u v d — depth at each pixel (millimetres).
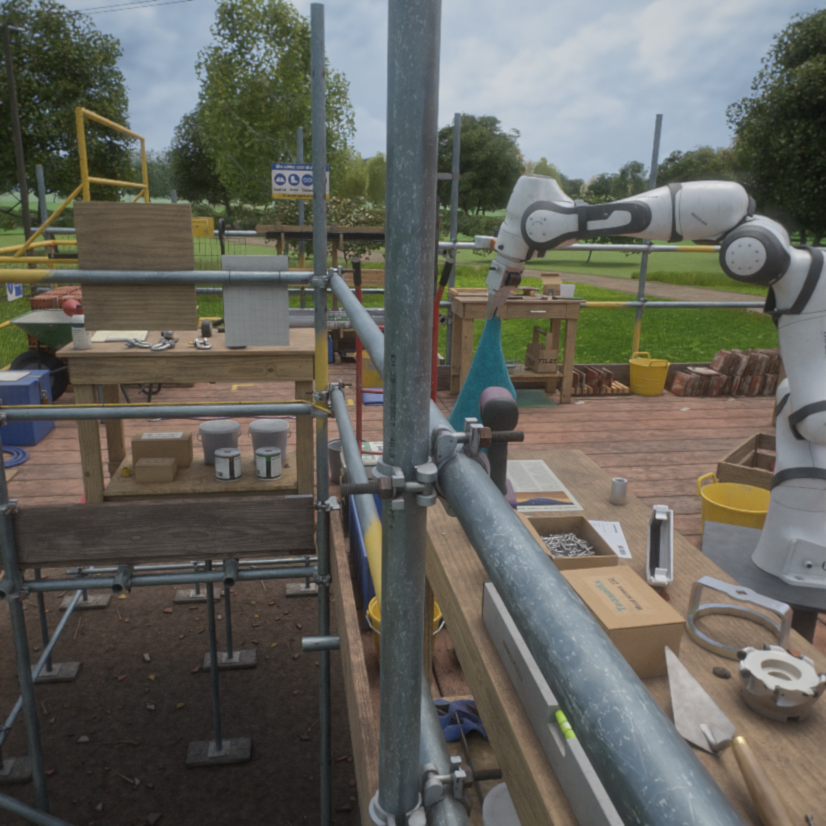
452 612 1214
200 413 2851
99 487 3024
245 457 3478
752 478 3236
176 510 2932
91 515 2884
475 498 671
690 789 334
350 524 2960
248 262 2776
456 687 2203
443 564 1212
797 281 1357
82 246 2672
